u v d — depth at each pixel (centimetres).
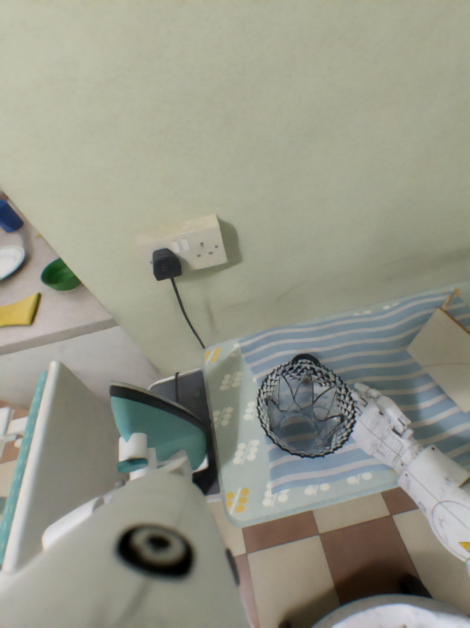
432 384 54.2
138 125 35.7
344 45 33.6
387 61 35.8
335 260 63.5
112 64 30.8
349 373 57.8
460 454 46.8
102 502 9.4
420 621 71.5
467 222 62.6
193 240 47.2
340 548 107.1
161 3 28.1
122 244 48.8
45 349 78.0
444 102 41.2
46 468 46.9
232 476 49.6
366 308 66.8
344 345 61.7
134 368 95.9
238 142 39.7
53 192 39.9
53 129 34.2
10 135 33.8
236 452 51.8
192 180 42.6
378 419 43.4
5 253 96.5
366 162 46.2
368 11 31.7
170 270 47.8
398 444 40.8
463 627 67.5
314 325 65.8
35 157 36.1
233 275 60.5
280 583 103.6
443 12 33.1
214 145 39.4
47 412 50.3
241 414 55.9
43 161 36.6
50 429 49.8
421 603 75.3
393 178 49.6
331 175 46.7
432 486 34.8
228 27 30.4
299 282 67.0
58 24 27.7
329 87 36.7
